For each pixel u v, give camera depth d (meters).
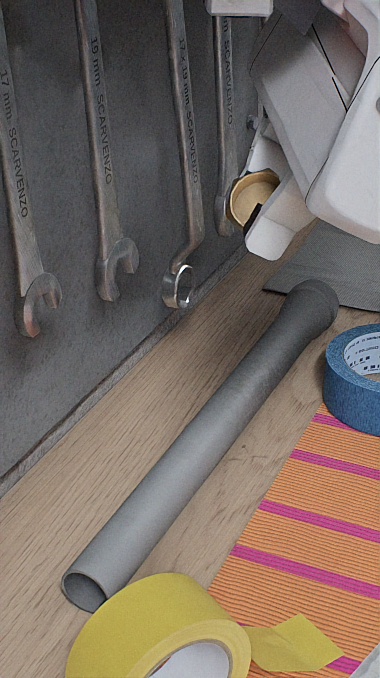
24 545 0.661
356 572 0.632
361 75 0.380
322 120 0.417
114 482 0.712
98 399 0.796
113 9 0.671
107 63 0.679
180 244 0.836
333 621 0.599
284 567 0.636
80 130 0.668
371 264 0.958
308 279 0.936
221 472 0.719
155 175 0.772
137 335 0.803
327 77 0.432
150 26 0.717
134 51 0.706
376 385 0.732
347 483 0.702
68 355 0.717
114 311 0.762
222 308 0.907
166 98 0.761
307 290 0.850
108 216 0.640
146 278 0.796
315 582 0.625
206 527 0.672
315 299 0.842
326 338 0.862
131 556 0.617
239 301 0.917
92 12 0.585
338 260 0.966
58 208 0.665
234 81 0.858
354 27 0.411
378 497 0.689
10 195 0.550
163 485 0.658
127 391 0.803
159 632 0.485
